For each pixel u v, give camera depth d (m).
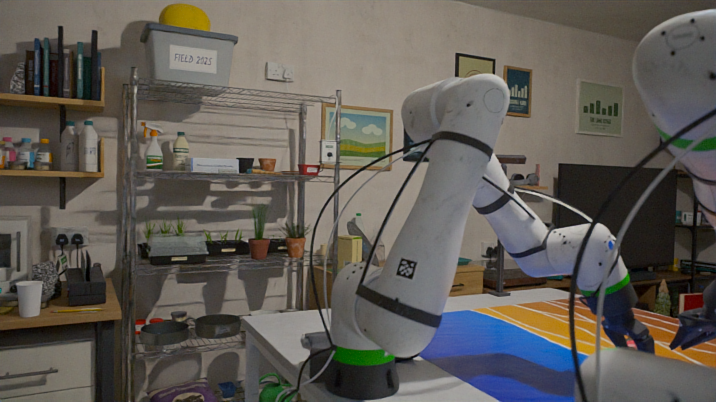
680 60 0.589
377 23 3.120
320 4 2.948
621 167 3.841
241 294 2.802
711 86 0.578
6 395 1.788
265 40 2.810
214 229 2.723
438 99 1.009
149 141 2.562
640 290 4.003
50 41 2.356
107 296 2.098
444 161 0.920
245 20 2.757
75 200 2.425
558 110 3.840
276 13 2.832
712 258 4.572
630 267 3.930
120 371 2.541
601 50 4.028
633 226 3.930
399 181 3.233
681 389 0.484
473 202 1.184
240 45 2.749
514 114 3.618
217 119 2.709
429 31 3.293
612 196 0.551
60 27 2.180
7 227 1.997
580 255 0.549
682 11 3.464
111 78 2.475
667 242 4.130
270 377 2.773
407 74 3.230
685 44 0.587
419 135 1.102
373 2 3.102
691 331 1.001
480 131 0.916
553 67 3.800
